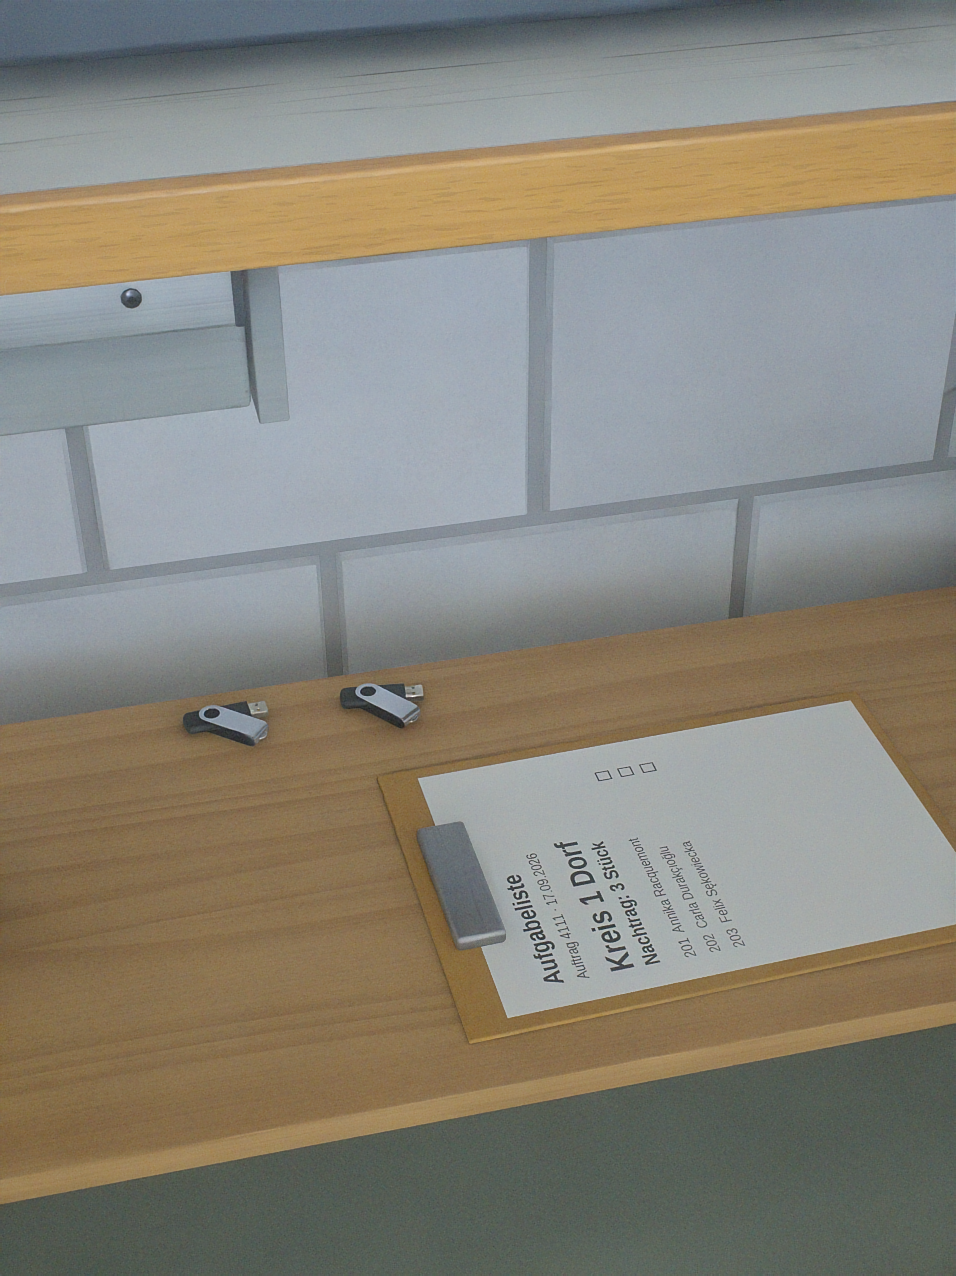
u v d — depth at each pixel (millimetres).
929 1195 1193
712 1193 1196
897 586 1512
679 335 1332
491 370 1313
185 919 1113
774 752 1226
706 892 1123
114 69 685
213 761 1229
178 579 1357
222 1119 994
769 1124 1239
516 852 1152
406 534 1384
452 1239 1170
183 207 601
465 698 1279
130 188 598
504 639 1453
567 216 633
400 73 679
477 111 649
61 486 1290
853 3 737
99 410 713
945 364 1398
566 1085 1022
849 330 1362
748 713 1259
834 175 647
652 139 627
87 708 1402
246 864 1150
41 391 703
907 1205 1187
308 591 1386
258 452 1309
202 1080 1016
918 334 1377
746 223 1292
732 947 1087
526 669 1305
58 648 1365
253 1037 1040
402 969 1080
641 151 625
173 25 651
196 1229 1178
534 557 1415
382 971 1078
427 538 1391
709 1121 1242
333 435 1315
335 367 1284
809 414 1396
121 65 688
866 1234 1170
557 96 660
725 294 1321
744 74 676
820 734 1240
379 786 1207
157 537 1330
